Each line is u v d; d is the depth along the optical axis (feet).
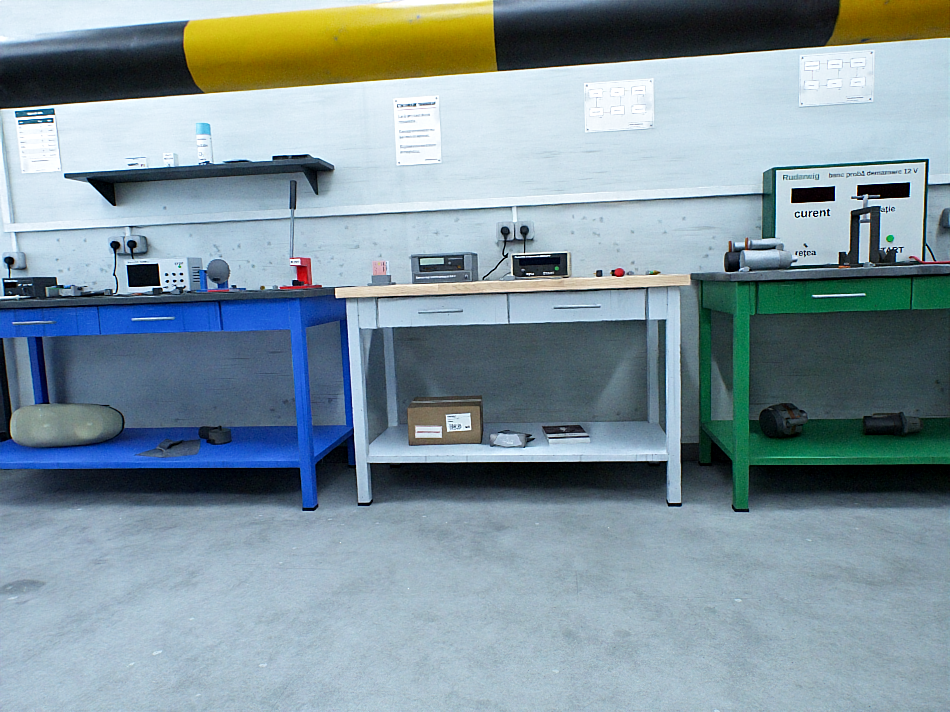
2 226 11.143
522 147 10.022
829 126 9.499
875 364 9.802
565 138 9.935
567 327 10.258
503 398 10.503
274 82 0.964
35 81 0.978
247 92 10.404
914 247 9.069
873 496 8.424
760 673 4.863
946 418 9.562
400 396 10.692
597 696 4.673
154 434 10.555
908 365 9.751
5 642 5.712
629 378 10.239
